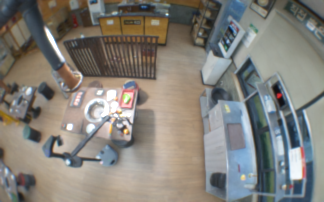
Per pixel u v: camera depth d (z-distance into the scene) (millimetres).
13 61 2424
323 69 395
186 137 2255
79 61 2117
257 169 1305
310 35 458
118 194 1580
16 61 2612
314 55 478
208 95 2230
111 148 1841
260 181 1176
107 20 2540
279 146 837
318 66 456
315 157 424
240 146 1410
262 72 1362
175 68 3085
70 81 866
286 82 943
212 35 3128
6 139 1146
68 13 3175
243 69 1986
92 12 3345
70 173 1551
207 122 2330
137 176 1799
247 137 1490
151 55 2137
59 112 2073
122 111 1587
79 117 1441
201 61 3386
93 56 2050
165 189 1746
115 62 2366
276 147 858
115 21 2616
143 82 2739
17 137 1399
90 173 1660
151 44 1905
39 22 313
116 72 2549
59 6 2662
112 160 1767
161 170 1907
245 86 1939
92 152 1856
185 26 4475
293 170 610
